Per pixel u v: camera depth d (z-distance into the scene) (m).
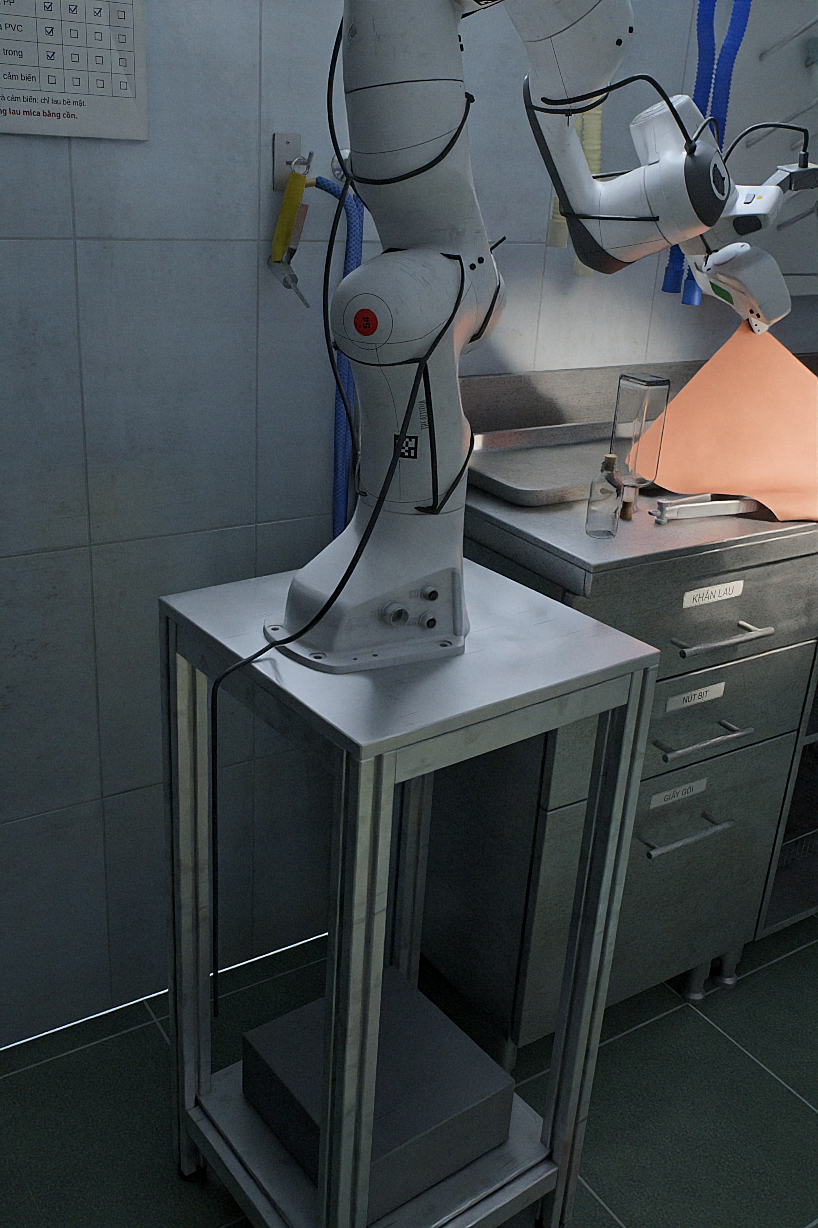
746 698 1.626
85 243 1.413
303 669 1.111
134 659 1.656
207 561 1.665
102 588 1.589
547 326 1.856
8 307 1.390
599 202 1.316
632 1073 1.799
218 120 1.449
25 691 1.580
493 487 1.534
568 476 1.643
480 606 1.290
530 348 1.853
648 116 1.315
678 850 1.667
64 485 1.507
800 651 1.659
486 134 1.669
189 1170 1.549
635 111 1.801
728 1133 1.700
